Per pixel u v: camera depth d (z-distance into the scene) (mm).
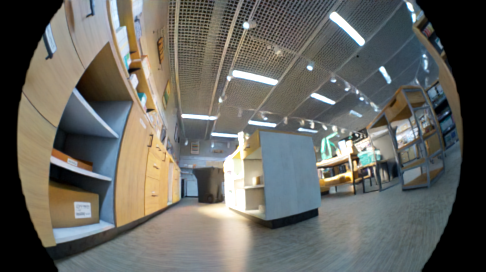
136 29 855
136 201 752
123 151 621
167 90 3515
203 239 761
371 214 599
